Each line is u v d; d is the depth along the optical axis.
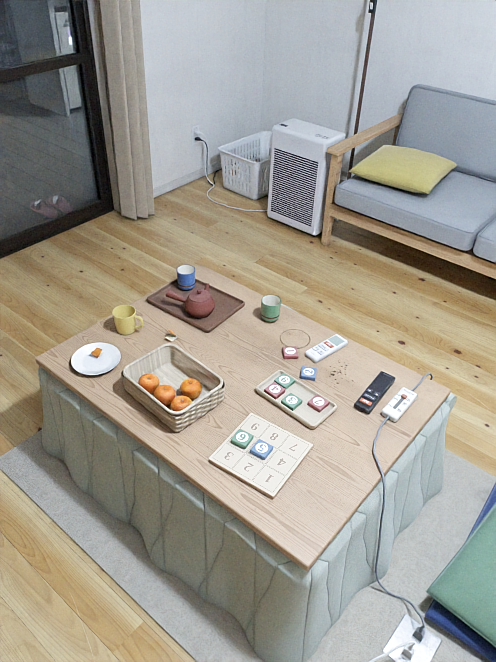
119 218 3.367
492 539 1.645
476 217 2.634
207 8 3.291
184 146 3.620
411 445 1.592
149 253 3.065
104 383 1.694
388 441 1.546
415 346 2.507
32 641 1.508
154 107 3.299
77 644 1.505
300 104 3.825
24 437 2.049
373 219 2.883
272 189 3.262
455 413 2.196
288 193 3.199
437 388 1.713
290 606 1.360
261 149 3.891
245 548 1.381
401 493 1.642
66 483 1.894
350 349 1.846
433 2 3.000
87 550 1.709
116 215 3.396
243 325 1.930
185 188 3.713
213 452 1.501
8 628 1.532
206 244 3.155
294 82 3.776
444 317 2.681
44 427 1.946
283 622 1.393
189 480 1.451
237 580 1.484
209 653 1.491
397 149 2.949
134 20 2.744
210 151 3.828
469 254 2.633
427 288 2.869
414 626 1.556
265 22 3.708
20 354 2.400
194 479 1.434
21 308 2.652
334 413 1.622
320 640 1.519
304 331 1.913
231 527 1.390
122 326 1.845
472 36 2.954
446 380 2.341
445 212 2.660
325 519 1.353
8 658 1.474
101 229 3.258
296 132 2.988
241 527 1.379
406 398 1.643
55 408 1.820
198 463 1.472
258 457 1.475
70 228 3.255
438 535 1.778
